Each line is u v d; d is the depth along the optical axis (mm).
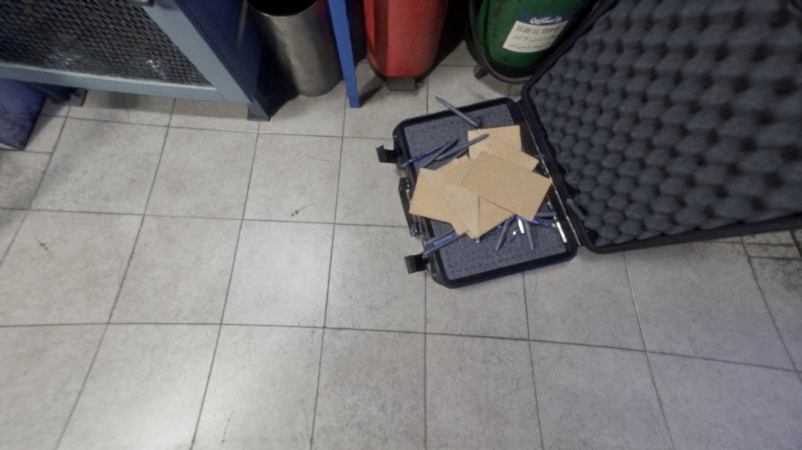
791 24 374
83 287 739
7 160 826
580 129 585
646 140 498
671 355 696
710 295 731
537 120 675
